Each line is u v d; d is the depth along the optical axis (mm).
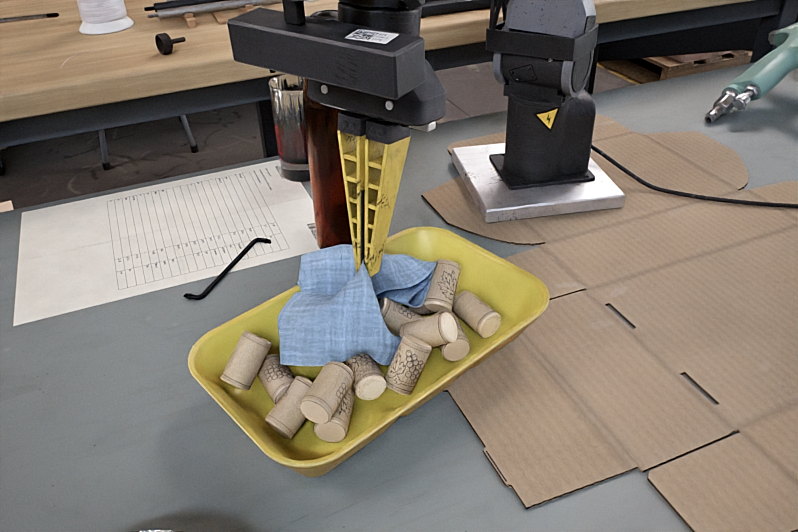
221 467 452
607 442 457
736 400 483
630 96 963
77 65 769
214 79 780
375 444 465
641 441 456
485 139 850
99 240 687
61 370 532
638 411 478
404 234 597
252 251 663
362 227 495
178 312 588
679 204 709
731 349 527
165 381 520
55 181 2495
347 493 433
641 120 894
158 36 785
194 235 690
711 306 571
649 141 834
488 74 3285
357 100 438
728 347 529
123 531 414
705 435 459
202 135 2791
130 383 519
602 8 933
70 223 716
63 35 871
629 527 407
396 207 725
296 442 462
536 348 535
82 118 788
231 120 2910
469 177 736
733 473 432
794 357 517
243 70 787
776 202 707
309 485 438
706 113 908
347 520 417
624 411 478
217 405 498
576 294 589
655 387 496
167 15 876
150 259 656
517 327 488
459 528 410
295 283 618
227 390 496
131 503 430
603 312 569
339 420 449
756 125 873
